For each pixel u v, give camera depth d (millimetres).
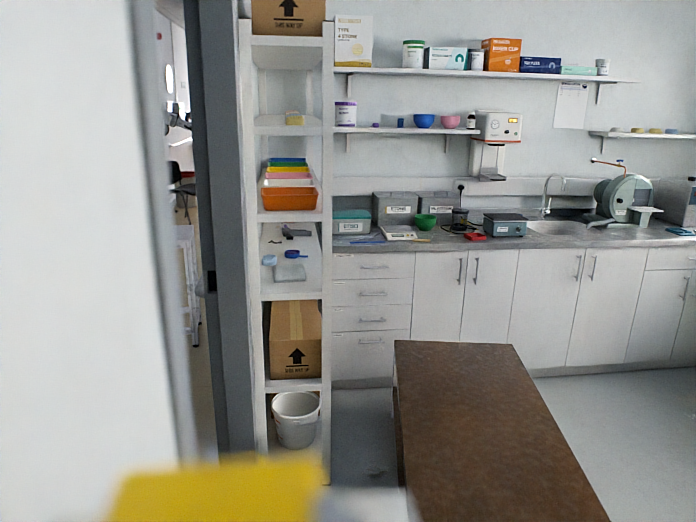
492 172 2957
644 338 2885
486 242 2545
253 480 234
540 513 1409
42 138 286
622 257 2688
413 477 1547
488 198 3116
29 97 270
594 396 2753
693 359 3064
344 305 2565
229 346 1631
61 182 310
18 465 250
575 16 2824
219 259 1532
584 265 2673
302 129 1605
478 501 1453
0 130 242
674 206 2992
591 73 2739
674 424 2504
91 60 361
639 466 2206
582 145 3082
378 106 2850
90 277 354
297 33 1553
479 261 2583
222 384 1689
